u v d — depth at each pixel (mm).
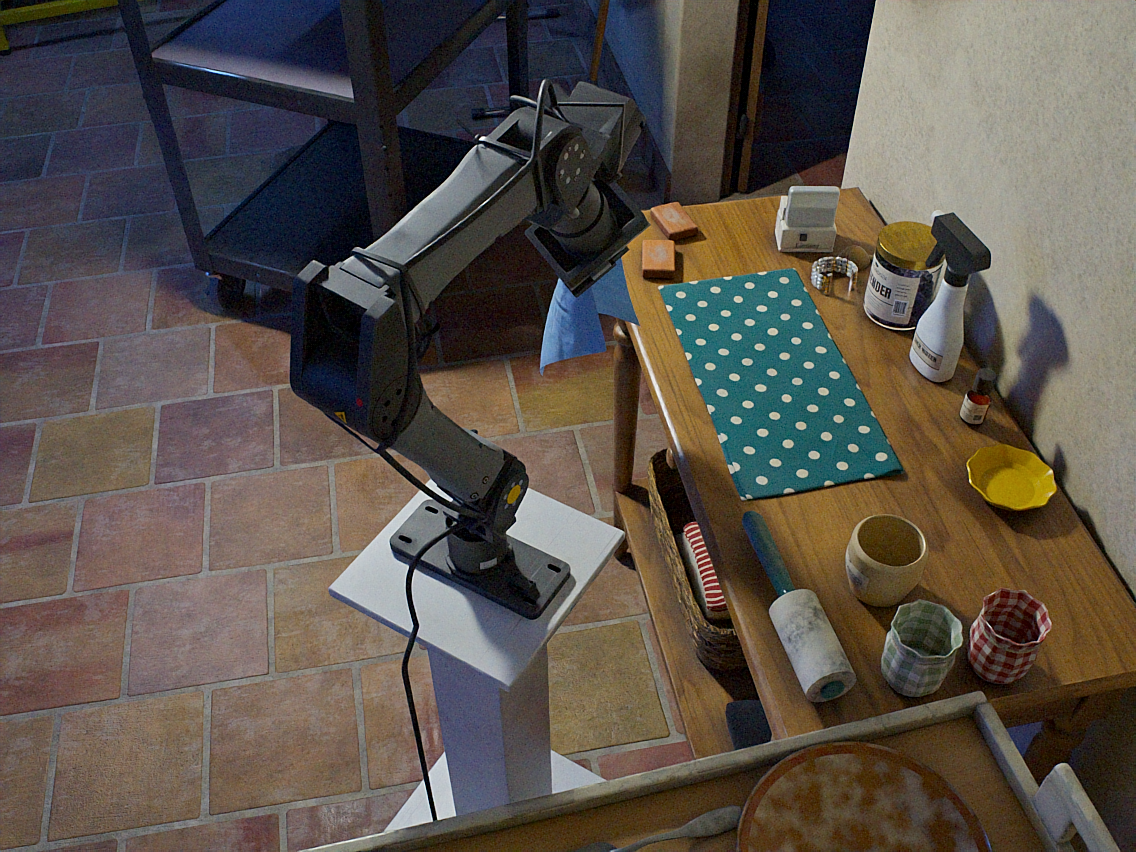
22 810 1822
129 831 1799
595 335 1221
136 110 3419
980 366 1482
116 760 1887
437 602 1153
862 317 1510
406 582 1089
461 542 1127
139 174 3164
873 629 1158
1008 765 782
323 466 2365
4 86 3543
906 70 1564
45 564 2184
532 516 1233
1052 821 736
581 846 756
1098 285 1201
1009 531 1248
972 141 1417
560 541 1208
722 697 1742
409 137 2915
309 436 2428
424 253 830
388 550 1201
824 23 3800
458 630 1128
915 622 1104
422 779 1864
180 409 2488
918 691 1081
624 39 3239
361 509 2281
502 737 1323
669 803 777
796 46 3680
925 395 1403
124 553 2202
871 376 1428
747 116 2891
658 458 1930
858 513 1268
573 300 1226
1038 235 1301
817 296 1542
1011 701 1099
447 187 890
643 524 1988
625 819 769
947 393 1406
